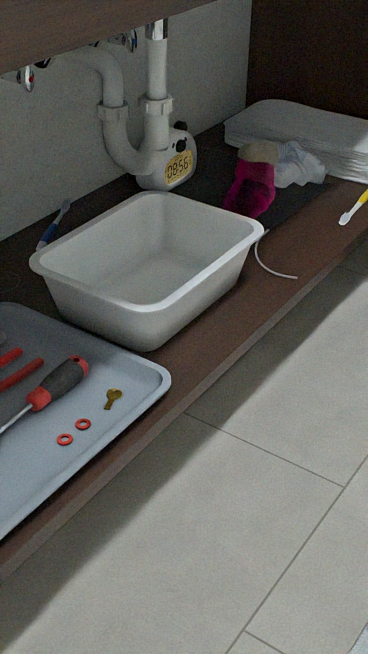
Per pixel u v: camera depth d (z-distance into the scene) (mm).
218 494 1200
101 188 1597
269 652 986
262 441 1296
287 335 1540
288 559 1103
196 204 1324
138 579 1071
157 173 1525
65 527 1142
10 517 885
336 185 1631
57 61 1386
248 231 1277
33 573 1076
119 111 1296
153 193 1355
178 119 1764
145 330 1109
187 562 1096
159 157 1301
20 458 966
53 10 623
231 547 1118
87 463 968
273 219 1498
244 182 1488
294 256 1389
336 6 1735
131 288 1288
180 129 1552
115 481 1217
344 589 1064
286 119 1746
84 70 1452
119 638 998
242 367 1455
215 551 1112
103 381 1090
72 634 1001
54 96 1410
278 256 1388
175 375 1111
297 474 1237
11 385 1069
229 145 1793
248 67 1929
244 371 1446
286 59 1862
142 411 1014
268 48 1875
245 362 1468
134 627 1011
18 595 1047
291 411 1358
